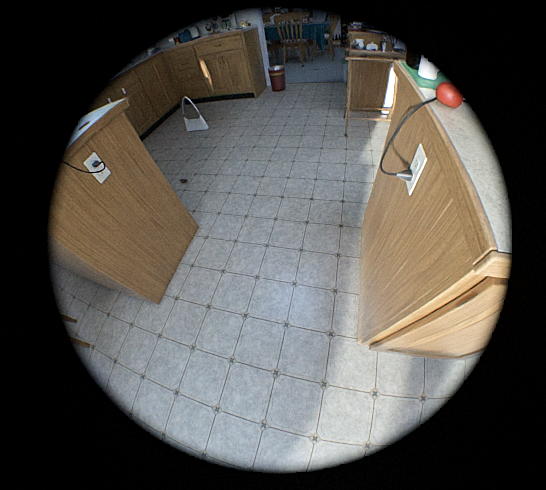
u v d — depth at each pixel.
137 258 1.001
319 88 2.796
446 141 0.294
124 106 0.775
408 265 0.475
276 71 2.650
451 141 0.294
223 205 1.599
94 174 0.724
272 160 1.860
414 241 0.457
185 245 1.371
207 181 1.806
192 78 2.681
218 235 1.429
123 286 0.973
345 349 0.931
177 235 1.283
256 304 1.114
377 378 0.840
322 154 1.819
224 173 1.841
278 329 1.025
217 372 0.938
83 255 0.724
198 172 1.910
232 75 2.569
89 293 1.284
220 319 1.090
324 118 2.217
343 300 1.066
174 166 2.042
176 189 1.805
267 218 1.462
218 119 2.569
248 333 1.031
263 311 1.087
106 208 0.806
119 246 0.892
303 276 1.172
